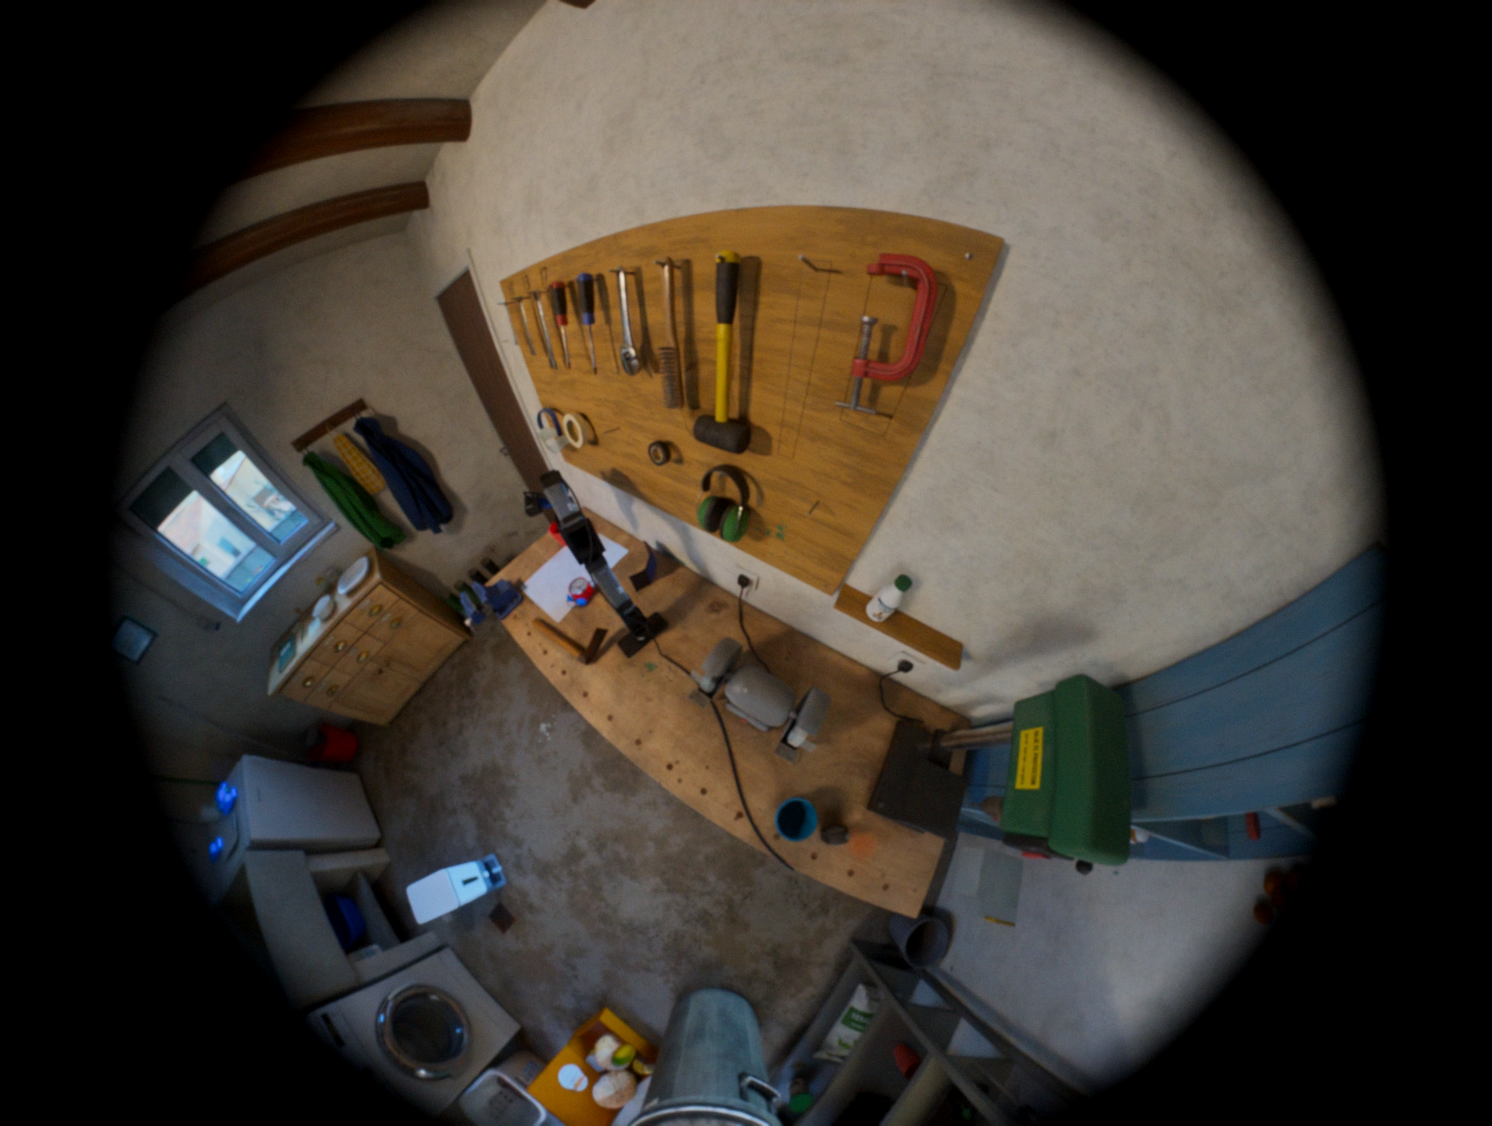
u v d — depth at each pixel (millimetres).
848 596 635
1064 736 253
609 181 239
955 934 583
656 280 348
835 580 647
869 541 535
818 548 607
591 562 684
